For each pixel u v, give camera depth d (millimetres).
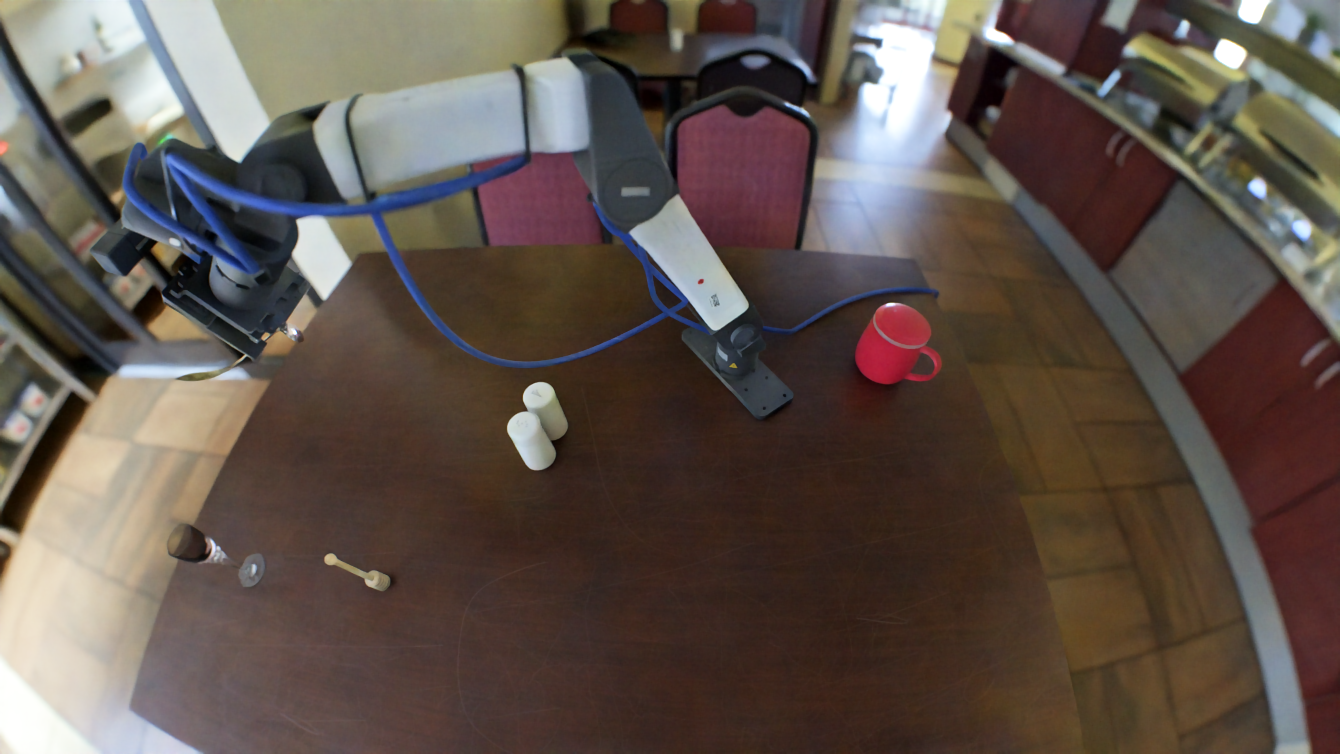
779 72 1265
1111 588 1078
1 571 903
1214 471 1181
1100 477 1318
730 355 598
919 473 551
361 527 503
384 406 617
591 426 598
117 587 1009
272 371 1549
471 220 1810
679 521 518
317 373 657
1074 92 1610
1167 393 1440
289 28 721
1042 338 1742
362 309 750
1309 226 918
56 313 1241
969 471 551
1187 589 1031
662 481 550
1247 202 961
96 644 871
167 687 348
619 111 271
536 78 253
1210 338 1194
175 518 1200
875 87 3880
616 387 638
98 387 1581
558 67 266
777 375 651
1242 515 1029
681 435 590
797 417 606
